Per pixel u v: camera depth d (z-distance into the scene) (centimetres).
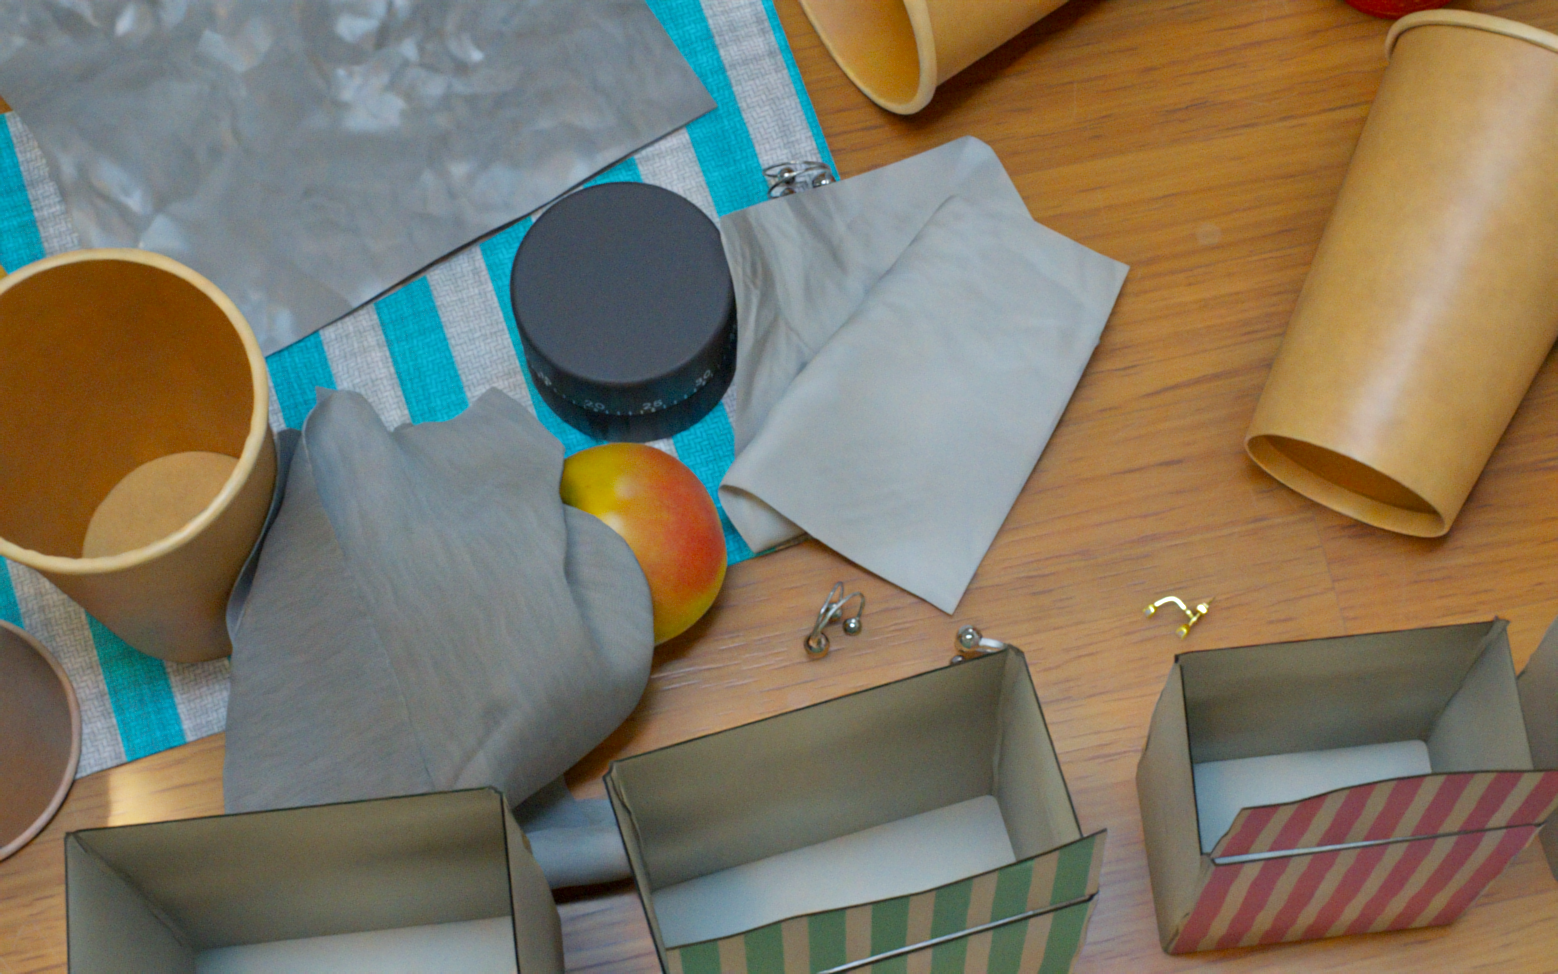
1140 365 96.9
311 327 97.4
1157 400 96.6
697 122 99.6
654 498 89.6
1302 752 92.7
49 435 90.2
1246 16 100.7
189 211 97.9
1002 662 78.9
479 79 100.0
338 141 99.1
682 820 85.3
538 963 82.8
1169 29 100.6
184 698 93.9
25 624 94.7
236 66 100.2
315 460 88.1
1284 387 91.1
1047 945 79.9
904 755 85.5
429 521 86.6
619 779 79.1
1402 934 91.2
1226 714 88.1
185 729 93.6
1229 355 97.0
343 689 86.3
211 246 97.7
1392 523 94.5
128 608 86.8
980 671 79.2
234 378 88.5
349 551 86.1
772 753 81.1
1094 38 100.5
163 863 81.1
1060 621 94.4
